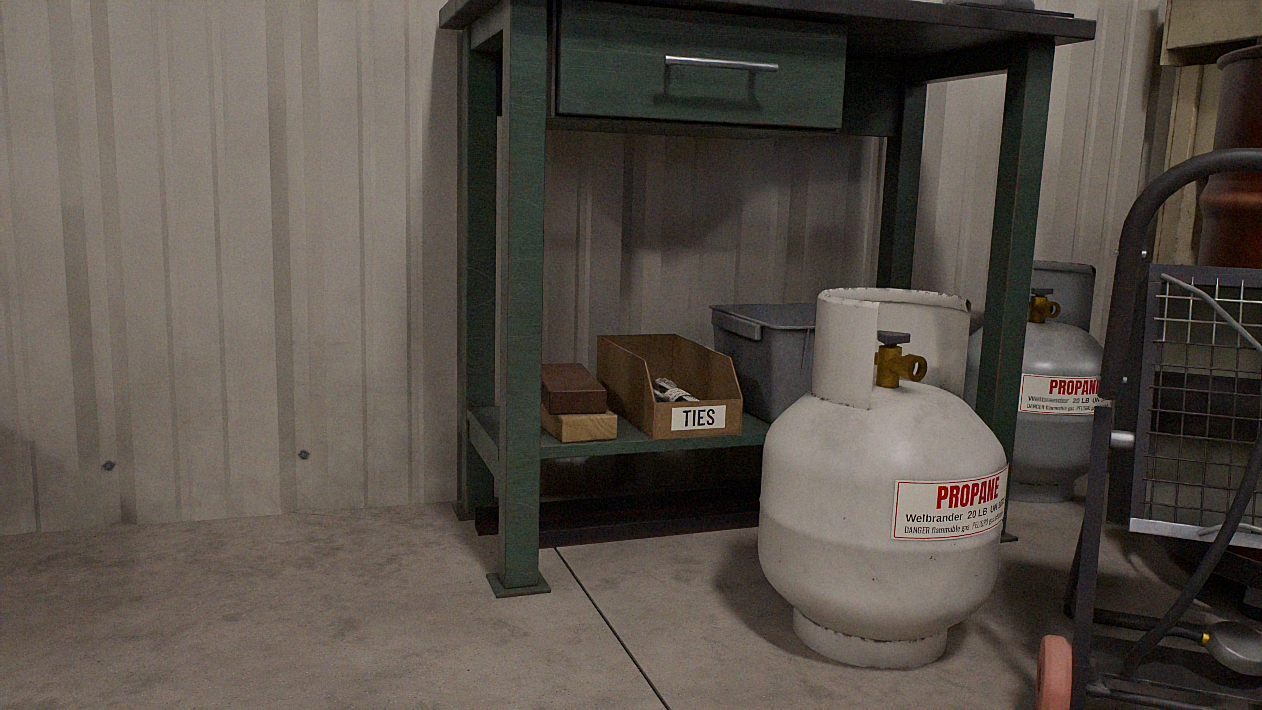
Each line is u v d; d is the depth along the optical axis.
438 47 1.650
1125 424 1.161
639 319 1.879
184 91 1.537
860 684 1.180
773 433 1.260
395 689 1.134
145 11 1.500
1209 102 2.026
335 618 1.309
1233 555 1.364
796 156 1.923
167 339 1.591
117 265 1.554
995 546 1.203
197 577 1.426
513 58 1.278
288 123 1.614
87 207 1.540
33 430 1.550
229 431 1.651
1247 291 1.087
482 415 1.618
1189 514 1.096
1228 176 1.403
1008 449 1.663
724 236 1.884
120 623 1.275
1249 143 1.359
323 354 1.678
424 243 1.699
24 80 1.464
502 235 1.353
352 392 1.703
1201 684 1.079
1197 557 1.415
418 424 1.755
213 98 1.555
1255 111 1.349
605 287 1.822
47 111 1.481
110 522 1.631
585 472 1.874
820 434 1.186
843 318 1.186
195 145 1.555
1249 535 1.015
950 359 1.289
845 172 1.948
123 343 1.575
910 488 1.124
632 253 1.851
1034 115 1.562
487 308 1.659
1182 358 1.201
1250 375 1.184
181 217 1.566
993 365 1.637
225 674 1.155
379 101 1.634
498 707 1.103
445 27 1.611
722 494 1.803
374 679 1.155
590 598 1.407
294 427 1.702
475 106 1.595
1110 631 1.347
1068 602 1.284
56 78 1.480
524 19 1.274
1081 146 2.124
